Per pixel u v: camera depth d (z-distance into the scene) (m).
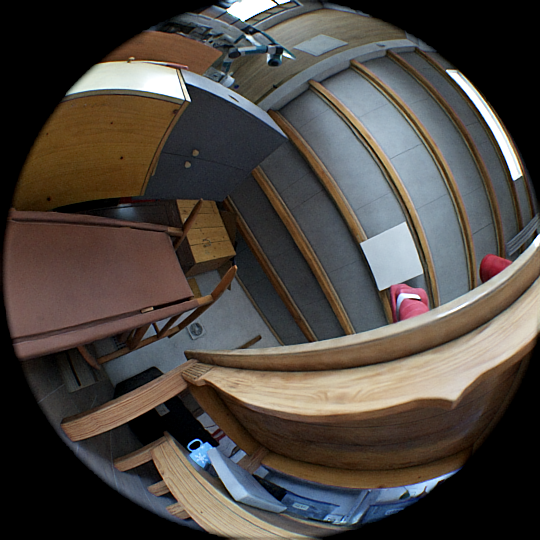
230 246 2.469
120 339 0.536
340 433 0.257
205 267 2.364
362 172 1.540
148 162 0.423
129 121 0.220
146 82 0.160
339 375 0.215
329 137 1.518
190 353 0.589
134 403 0.293
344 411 0.140
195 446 0.892
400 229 1.467
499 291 0.070
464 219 0.990
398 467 0.149
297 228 2.166
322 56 0.997
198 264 2.038
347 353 0.220
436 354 0.128
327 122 1.432
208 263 2.233
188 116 0.476
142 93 0.162
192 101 0.406
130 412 0.262
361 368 0.203
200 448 0.393
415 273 1.485
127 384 0.968
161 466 0.189
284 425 0.365
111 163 0.305
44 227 0.130
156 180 0.749
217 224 2.424
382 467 0.187
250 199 2.340
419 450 0.123
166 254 0.635
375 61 0.599
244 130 0.723
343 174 1.653
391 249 1.583
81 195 0.292
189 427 0.992
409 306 0.329
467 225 0.985
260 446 0.535
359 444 0.231
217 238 2.333
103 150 0.235
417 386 0.109
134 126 0.250
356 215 1.782
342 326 2.323
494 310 0.076
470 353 0.080
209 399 0.527
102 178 0.323
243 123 0.668
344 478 0.227
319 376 0.236
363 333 0.224
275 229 2.357
